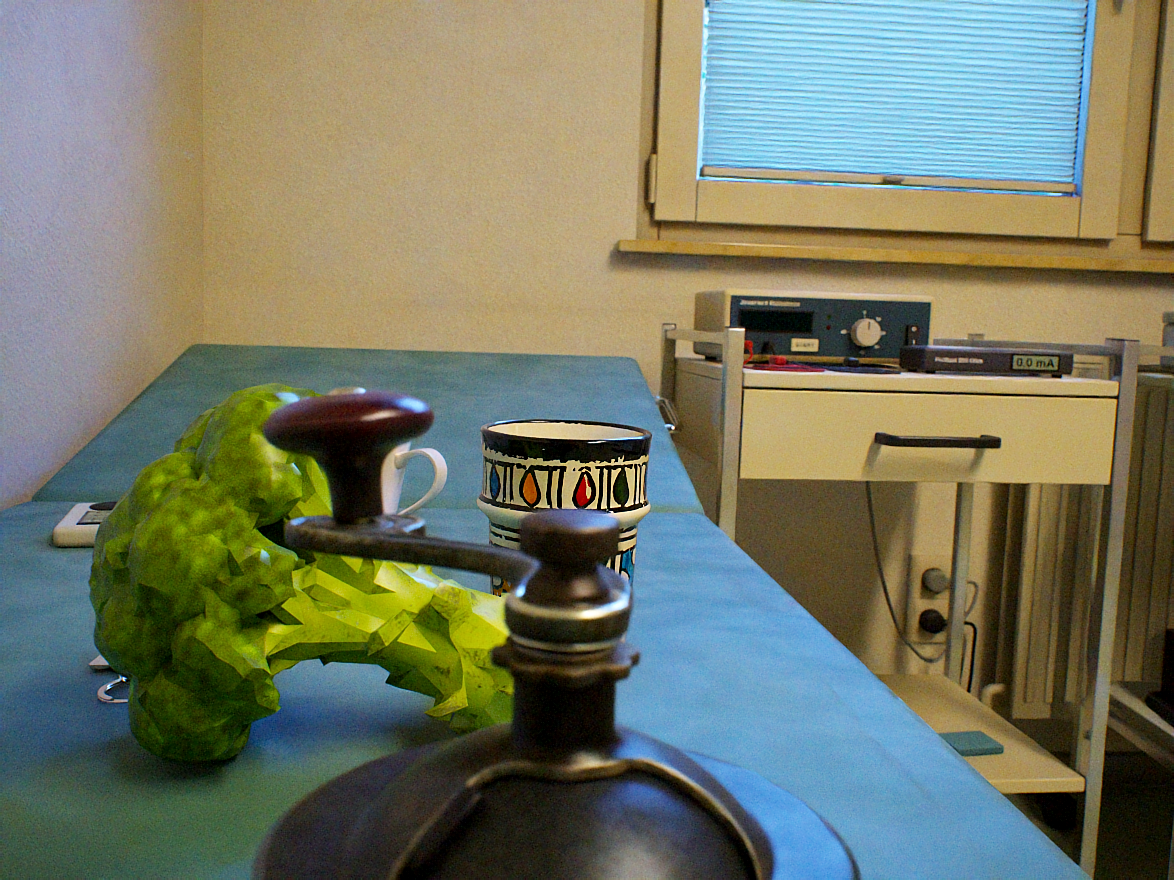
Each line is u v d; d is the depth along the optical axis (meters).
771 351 1.417
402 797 0.176
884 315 1.431
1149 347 1.547
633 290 1.760
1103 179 1.907
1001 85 1.896
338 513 0.233
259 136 1.684
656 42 1.838
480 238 1.730
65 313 1.153
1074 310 1.826
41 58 1.077
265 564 0.367
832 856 0.181
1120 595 1.776
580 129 1.725
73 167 1.165
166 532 0.364
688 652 0.572
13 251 1.025
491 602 0.433
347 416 0.219
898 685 1.661
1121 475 1.297
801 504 1.822
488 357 1.474
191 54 1.602
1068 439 1.286
